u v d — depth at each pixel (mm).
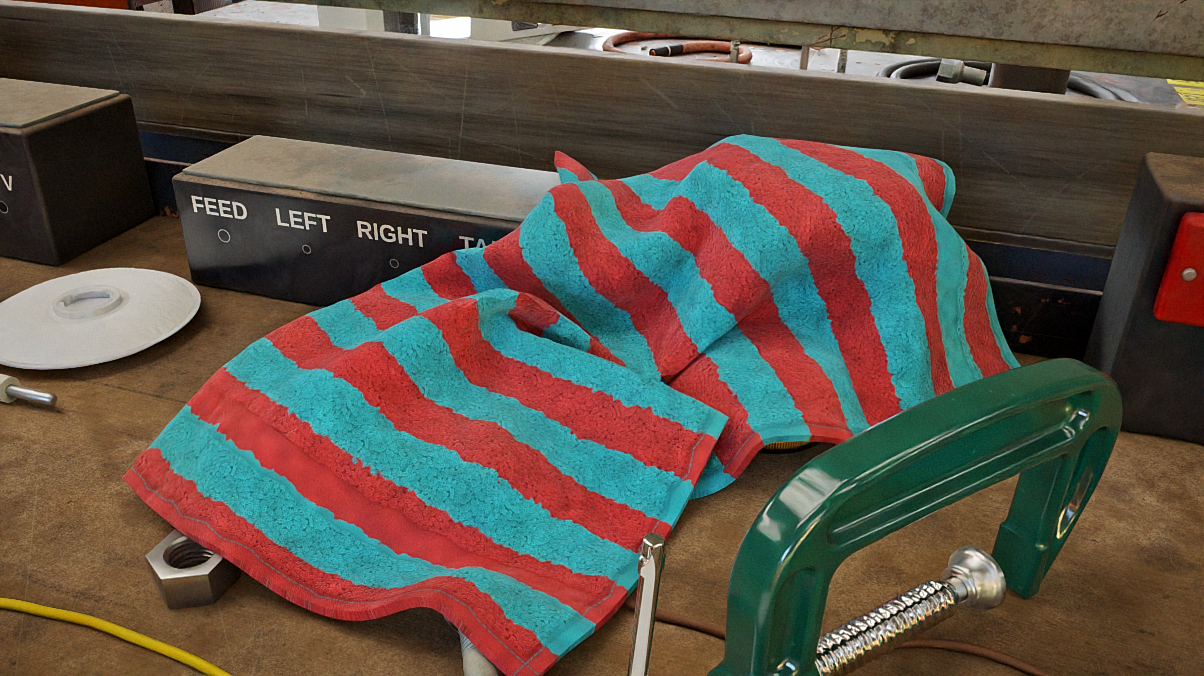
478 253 527
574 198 519
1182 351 474
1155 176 471
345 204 569
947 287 515
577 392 467
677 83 740
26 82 706
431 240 561
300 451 414
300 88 848
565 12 722
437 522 411
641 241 519
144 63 888
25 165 622
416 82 809
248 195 588
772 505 294
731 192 505
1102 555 419
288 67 842
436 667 359
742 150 532
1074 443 356
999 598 371
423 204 558
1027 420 341
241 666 358
